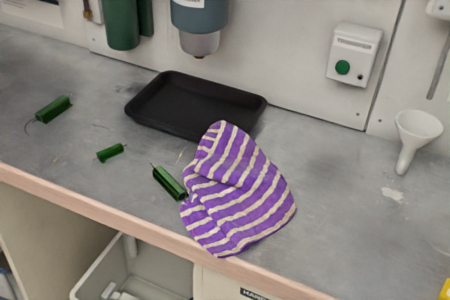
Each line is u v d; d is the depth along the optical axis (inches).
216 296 34.01
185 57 42.47
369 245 30.46
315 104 39.50
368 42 32.49
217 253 28.82
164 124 37.16
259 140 37.92
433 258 29.86
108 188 33.45
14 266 47.44
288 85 39.53
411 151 33.78
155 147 36.88
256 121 39.76
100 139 37.38
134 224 31.18
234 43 39.36
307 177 34.94
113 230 64.72
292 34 36.61
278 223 31.35
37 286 52.19
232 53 40.04
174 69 43.86
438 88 34.18
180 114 40.04
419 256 29.94
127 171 34.79
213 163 32.41
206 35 33.88
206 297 34.71
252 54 39.25
